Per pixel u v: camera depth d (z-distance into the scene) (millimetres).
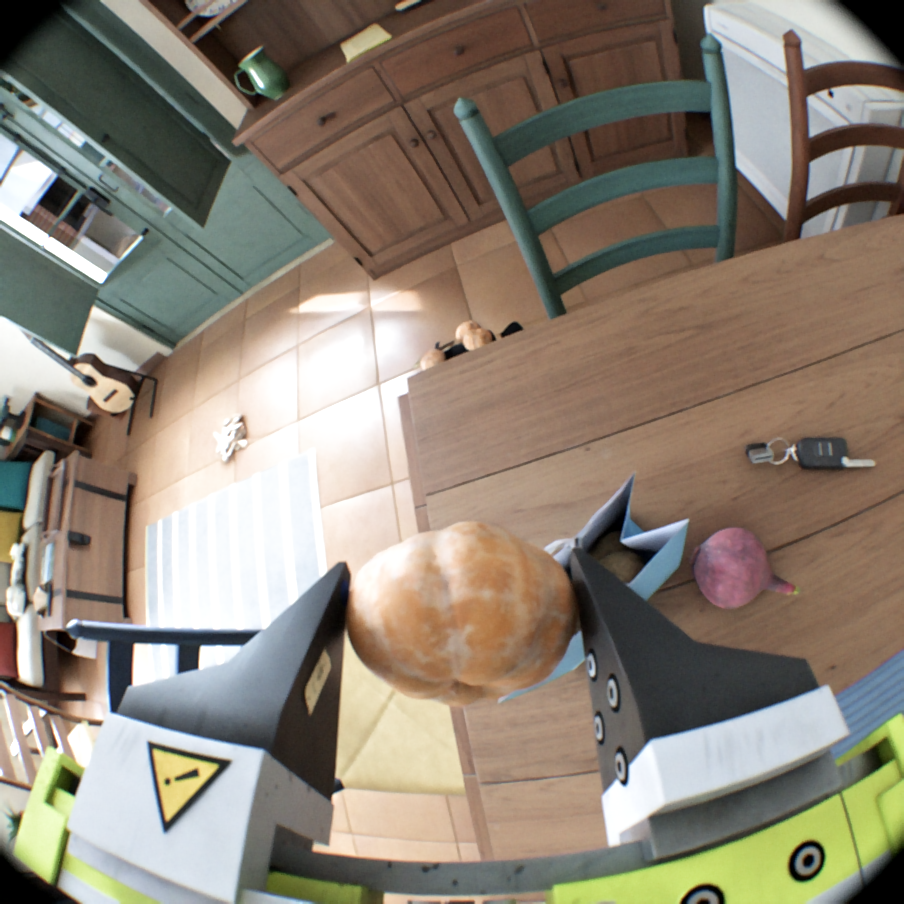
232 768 54
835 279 381
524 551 99
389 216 1498
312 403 1739
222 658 1553
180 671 617
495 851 357
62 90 657
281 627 89
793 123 406
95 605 1723
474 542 97
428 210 1504
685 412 429
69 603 1582
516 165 1363
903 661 245
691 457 414
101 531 1907
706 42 328
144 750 54
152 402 2371
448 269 1665
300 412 1754
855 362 352
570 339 511
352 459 1565
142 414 2434
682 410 434
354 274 1894
